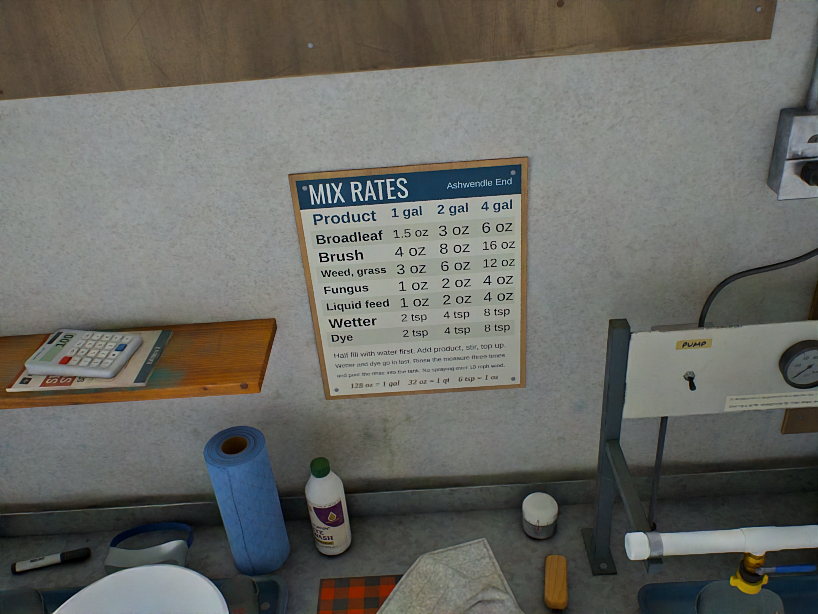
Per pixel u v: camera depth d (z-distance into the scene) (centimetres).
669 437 136.3
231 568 133.3
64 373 111.2
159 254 116.3
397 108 104.4
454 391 130.1
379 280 118.4
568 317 122.6
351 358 126.3
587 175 109.7
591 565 127.4
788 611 117.2
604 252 116.4
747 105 104.3
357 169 108.8
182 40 98.6
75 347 115.1
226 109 104.4
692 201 111.9
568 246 115.8
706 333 104.0
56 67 100.4
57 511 140.3
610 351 105.9
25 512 145.9
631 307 121.7
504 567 128.9
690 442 137.0
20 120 105.1
